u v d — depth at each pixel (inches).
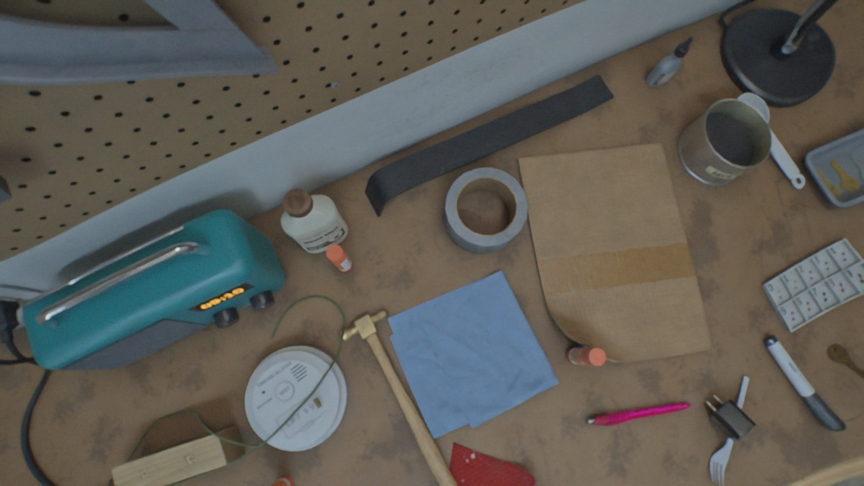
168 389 23.63
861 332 24.32
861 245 25.35
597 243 25.13
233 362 23.94
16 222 14.95
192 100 14.00
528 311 24.54
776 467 22.84
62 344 18.13
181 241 19.03
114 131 13.50
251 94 15.05
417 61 17.64
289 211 19.36
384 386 23.71
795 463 22.89
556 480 22.78
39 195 14.30
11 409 23.33
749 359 24.01
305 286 24.78
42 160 13.01
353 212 25.66
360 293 24.71
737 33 27.44
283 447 21.91
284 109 16.60
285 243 25.28
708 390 23.68
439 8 15.38
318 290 24.74
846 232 25.51
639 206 25.60
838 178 26.05
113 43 9.67
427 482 22.76
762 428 23.24
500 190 25.00
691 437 23.18
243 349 24.08
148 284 18.64
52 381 23.63
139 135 14.24
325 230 22.12
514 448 23.10
